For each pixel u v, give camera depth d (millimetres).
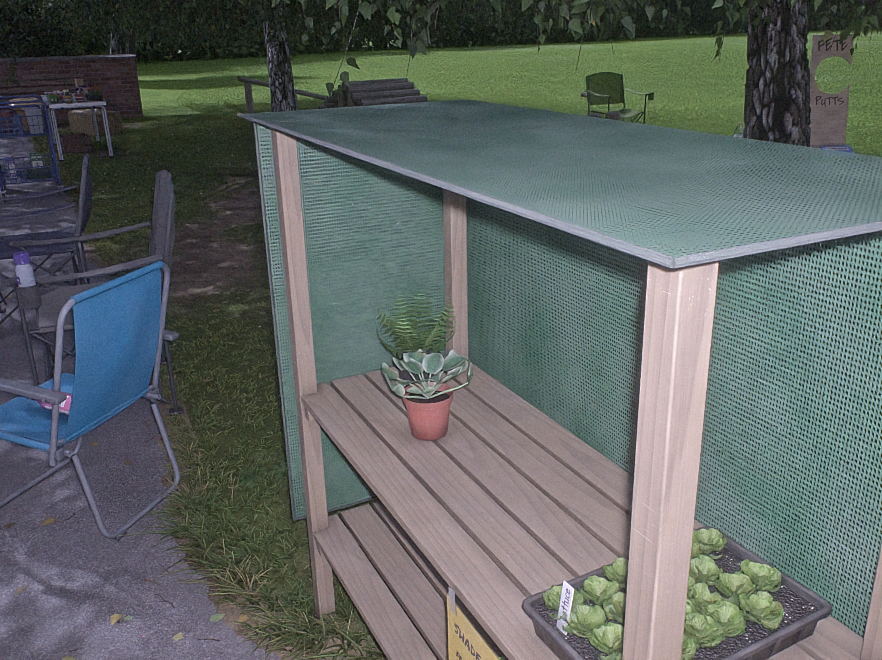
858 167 1013
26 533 2643
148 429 3311
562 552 1358
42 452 3150
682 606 838
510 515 1484
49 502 2814
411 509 1488
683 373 737
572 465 1623
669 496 778
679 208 818
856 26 3008
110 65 14581
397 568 1943
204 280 5256
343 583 1905
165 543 2573
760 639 1084
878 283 1082
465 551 1366
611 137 1360
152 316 2634
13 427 2568
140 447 3169
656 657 844
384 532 2081
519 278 1913
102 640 2171
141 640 2167
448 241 2029
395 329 1823
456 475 1596
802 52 5387
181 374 3830
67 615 2267
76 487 2902
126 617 2250
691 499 794
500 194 895
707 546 1240
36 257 5888
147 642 2159
